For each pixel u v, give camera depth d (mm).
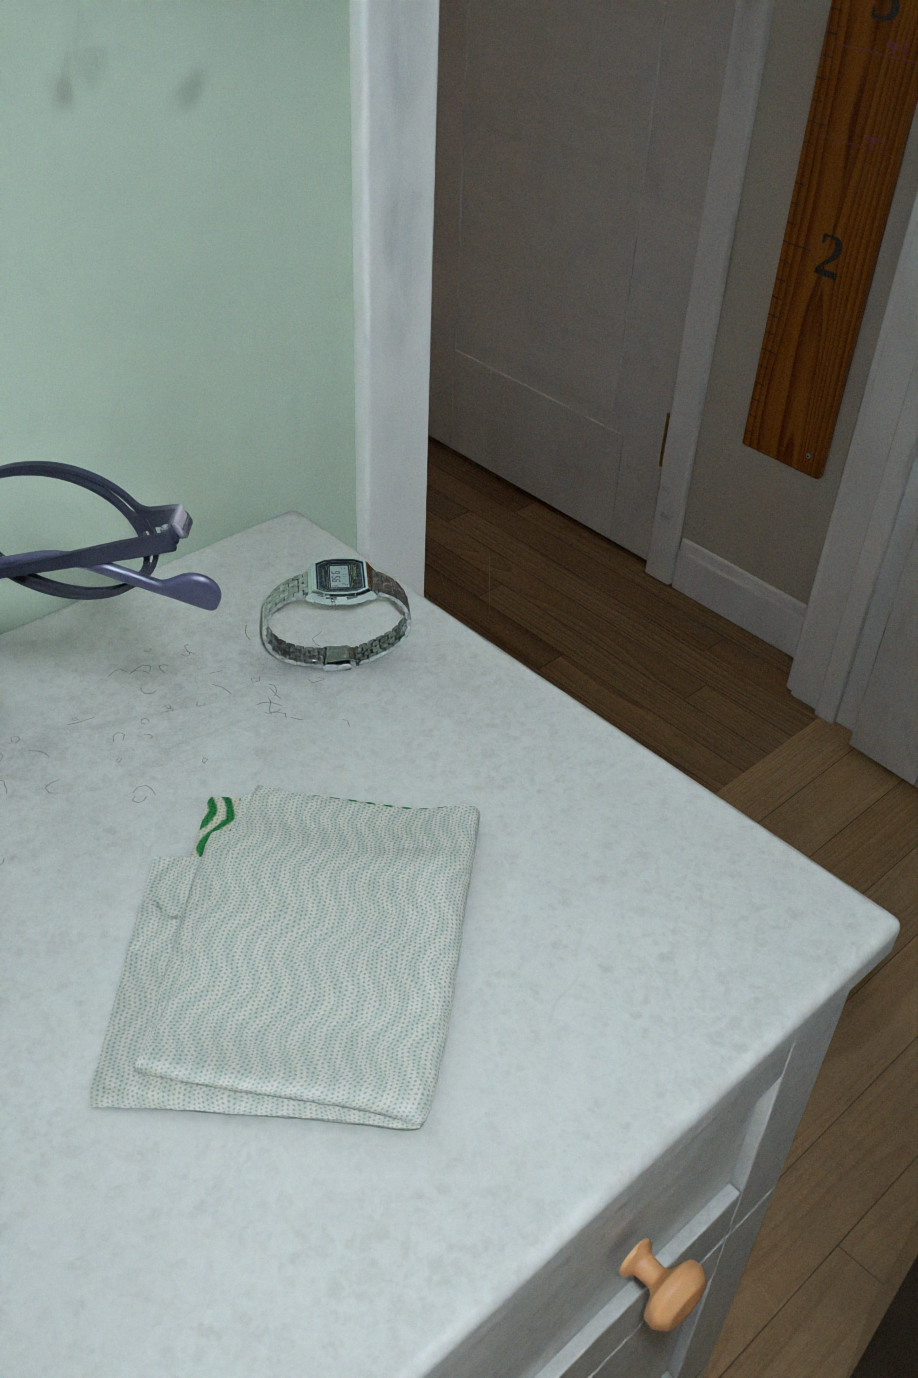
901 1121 1416
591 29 1831
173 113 665
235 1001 533
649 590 2158
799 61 1620
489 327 2248
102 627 733
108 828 615
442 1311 448
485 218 2144
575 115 1916
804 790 1807
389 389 851
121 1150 490
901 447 1630
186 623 738
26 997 541
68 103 625
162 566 781
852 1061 1473
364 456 871
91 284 681
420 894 574
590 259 2013
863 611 1783
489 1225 472
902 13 1486
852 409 1777
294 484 856
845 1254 1300
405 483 909
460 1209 477
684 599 2142
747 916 588
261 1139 495
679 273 1896
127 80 639
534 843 618
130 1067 513
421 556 962
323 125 731
